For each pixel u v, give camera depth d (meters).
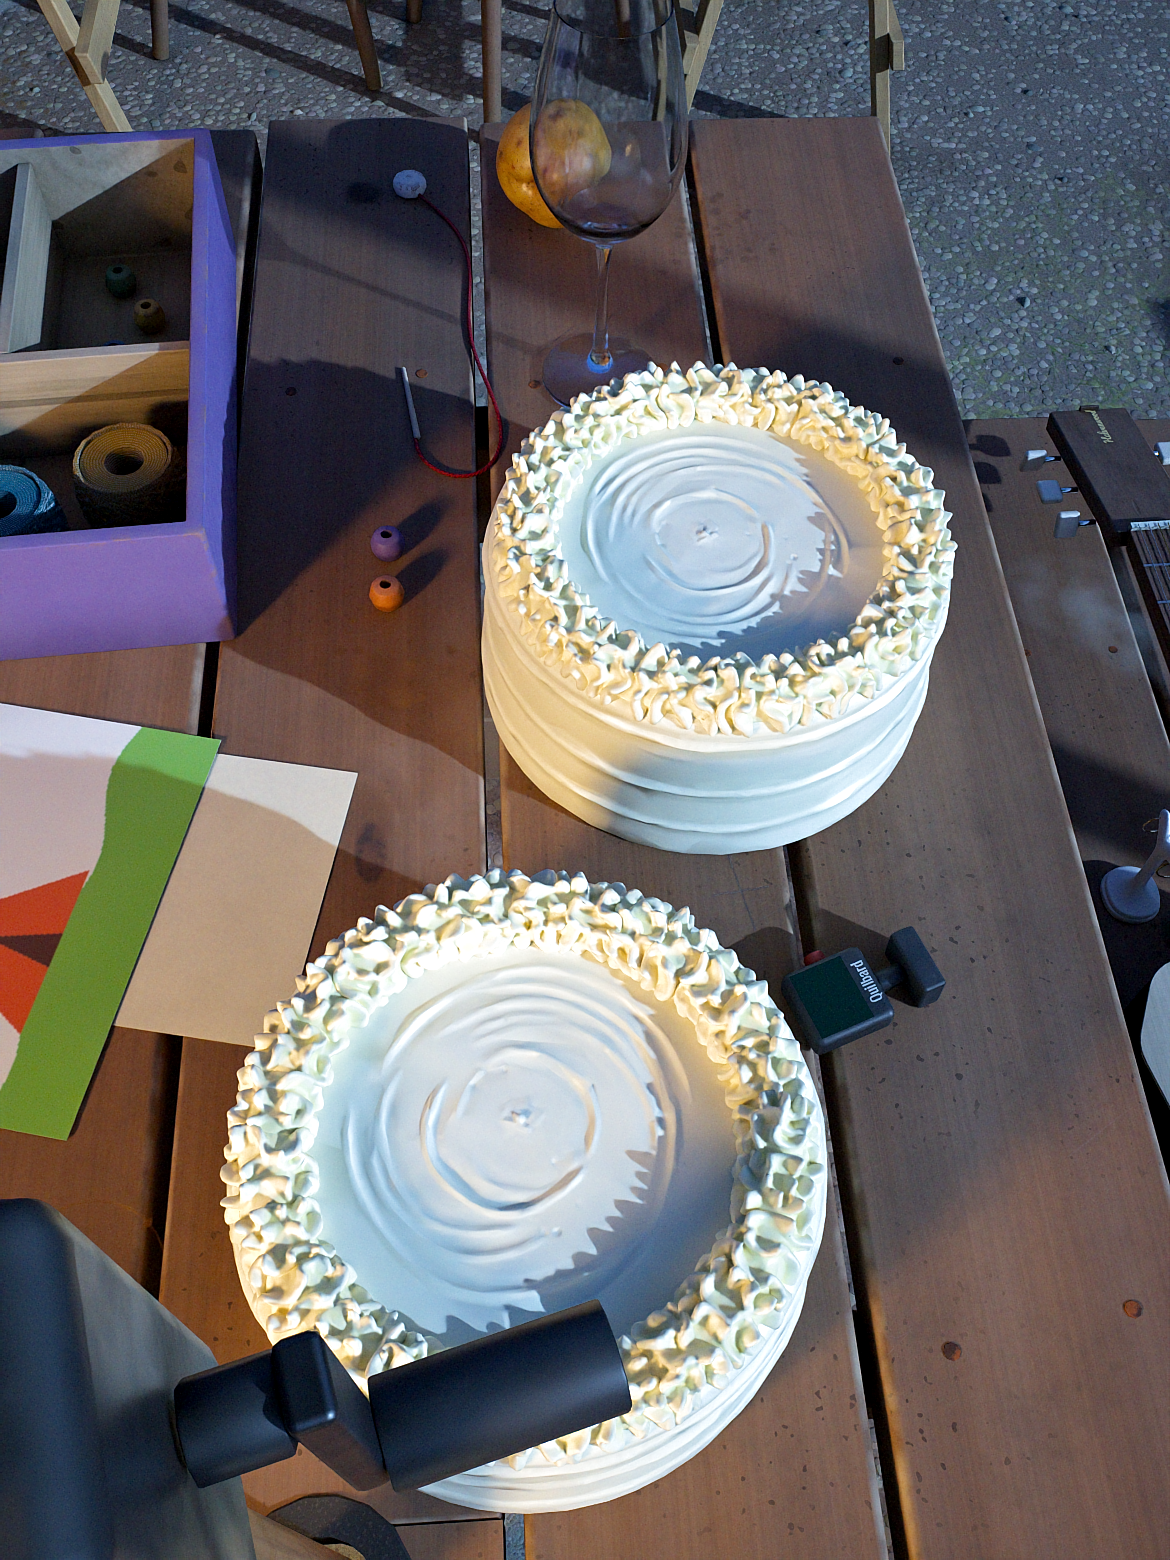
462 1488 0.515
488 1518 0.544
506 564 0.650
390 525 0.801
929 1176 0.615
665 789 0.653
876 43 2.009
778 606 0.646
